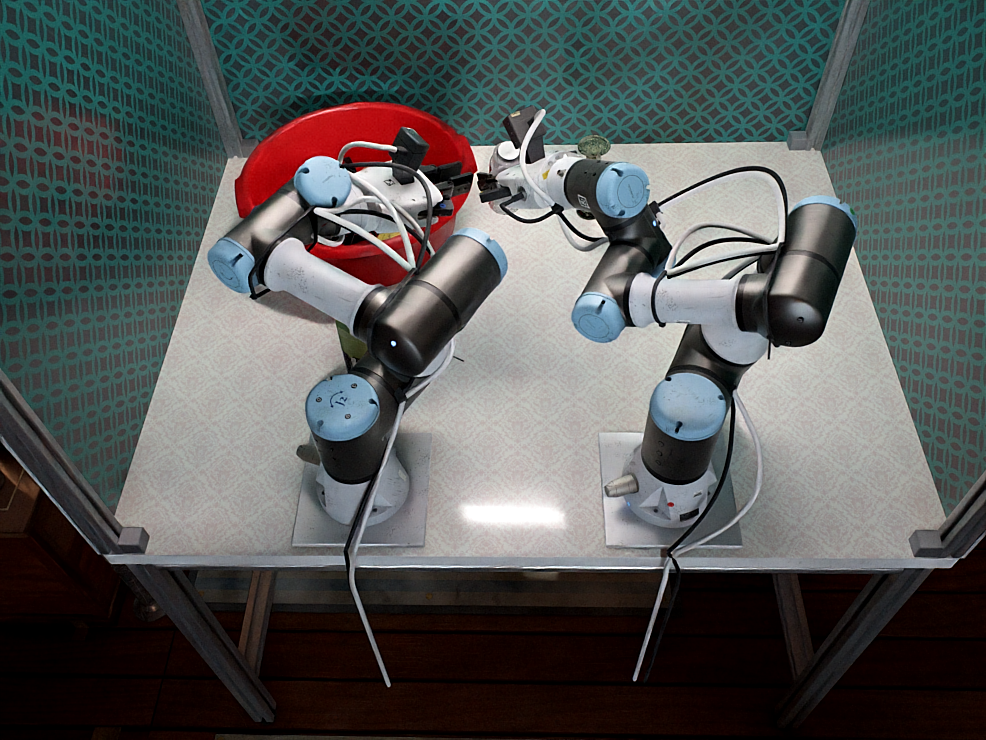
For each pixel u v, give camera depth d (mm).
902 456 1234
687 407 1038
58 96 1073
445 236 1465
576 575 2015
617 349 1371
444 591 2002
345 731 1827
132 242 1277
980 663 1865
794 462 1234
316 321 1429
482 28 1502
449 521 1194
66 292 1090
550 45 1525
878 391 1305
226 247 929
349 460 1086
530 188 1115
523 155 1099
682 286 948
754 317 894
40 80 1033
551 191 1097
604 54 1536
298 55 1550
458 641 1933
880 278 1382
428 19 1491
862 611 1333
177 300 1444
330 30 1511
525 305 1435
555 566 1207
